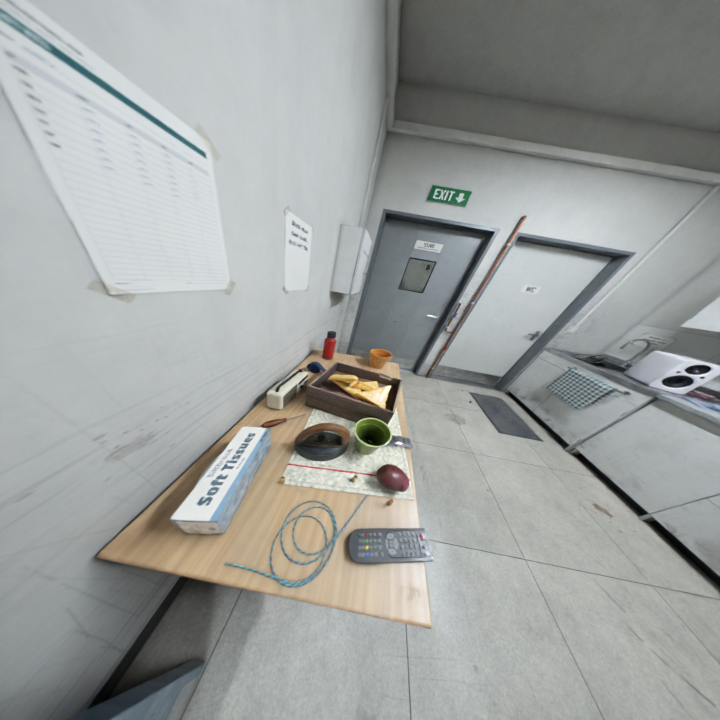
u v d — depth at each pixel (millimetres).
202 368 427
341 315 1894
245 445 449
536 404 1945
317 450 525
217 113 298
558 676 600
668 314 1646
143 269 269
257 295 533
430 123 1286
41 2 153
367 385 753
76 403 247
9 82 151
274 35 346
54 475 249
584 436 1485
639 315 1780
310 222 693
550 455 1514
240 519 391
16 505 225
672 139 1203
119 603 411
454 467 1257
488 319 2079
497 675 584
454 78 1135
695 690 619
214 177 324
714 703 602
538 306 1945
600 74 994
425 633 633
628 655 661
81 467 273
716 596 856
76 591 319
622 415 1322
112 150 210
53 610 296
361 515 434
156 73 224
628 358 1799
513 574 809
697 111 1079
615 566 897
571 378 1643
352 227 1017
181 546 342
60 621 310
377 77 870
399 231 1734
